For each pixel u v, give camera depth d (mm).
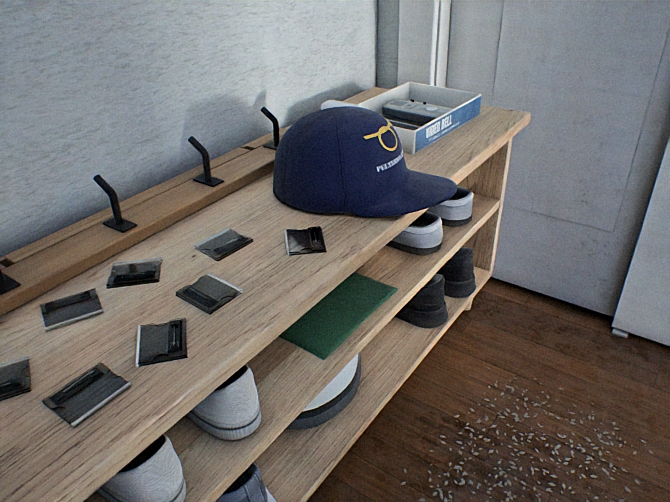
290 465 831
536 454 956
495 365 1140
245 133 968
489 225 1188
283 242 677
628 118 1031
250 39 913
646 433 986
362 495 902
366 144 701
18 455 425
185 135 861
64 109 693
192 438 659
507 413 1034
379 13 1188
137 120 783
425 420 1027
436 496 896
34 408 464
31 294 590
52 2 644
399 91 1089
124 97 756
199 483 607
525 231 1267
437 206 1049
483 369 1132
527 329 1231
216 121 905
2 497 395
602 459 942
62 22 660
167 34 782
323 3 1036
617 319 1193
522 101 1133
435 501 888
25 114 656
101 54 711
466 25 1131
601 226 1155
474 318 1269
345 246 665
